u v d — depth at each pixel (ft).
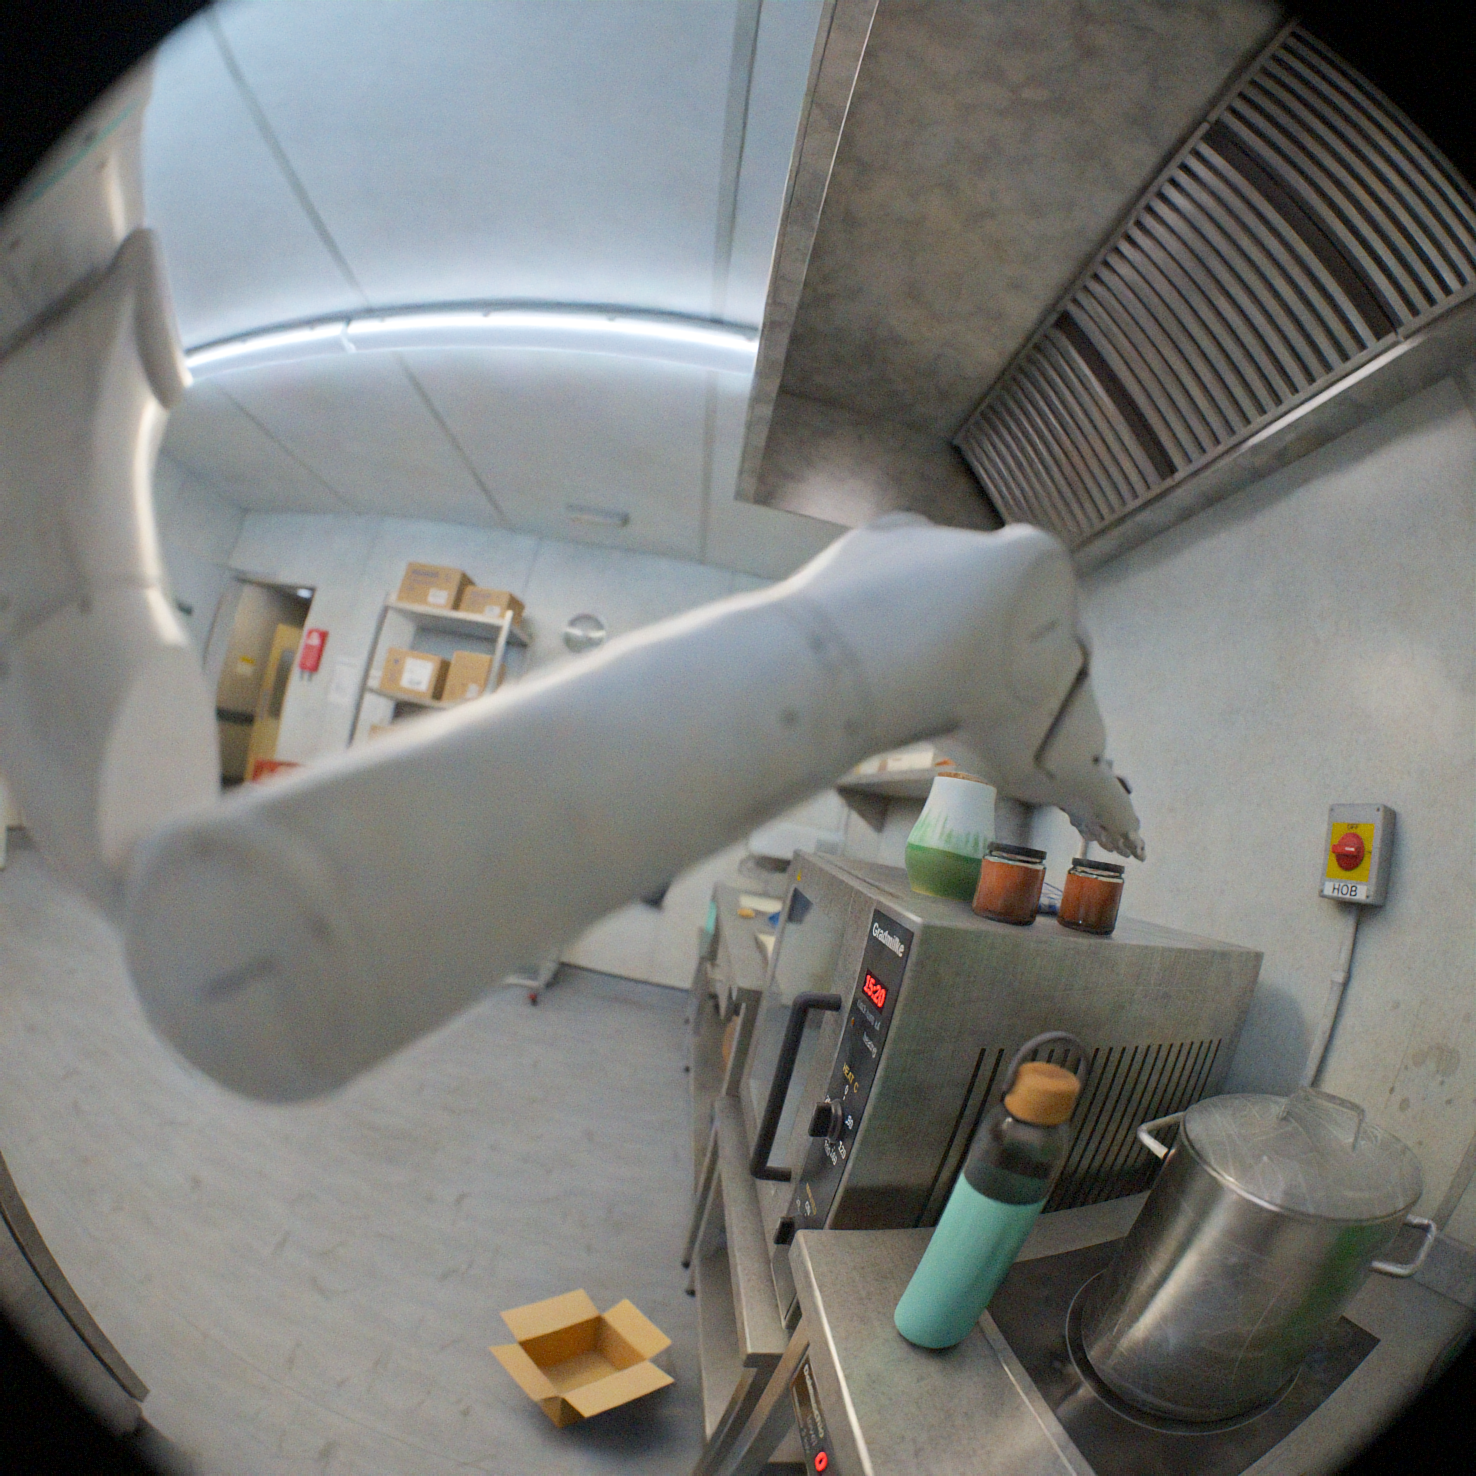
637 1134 5.805
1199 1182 0.731
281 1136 3.420
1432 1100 0.675
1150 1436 0.334
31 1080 1.486
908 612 0.617
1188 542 2.892
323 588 10.041
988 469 4.364
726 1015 4.224
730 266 3.644
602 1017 9.077
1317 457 1.699
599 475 7.849
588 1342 2.451
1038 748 0.919
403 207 2.708
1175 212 1.427
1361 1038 1.177
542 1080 6.477
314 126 1.423
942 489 4.640
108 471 0.273
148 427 0.338
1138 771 3.233
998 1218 0.860
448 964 0.422
